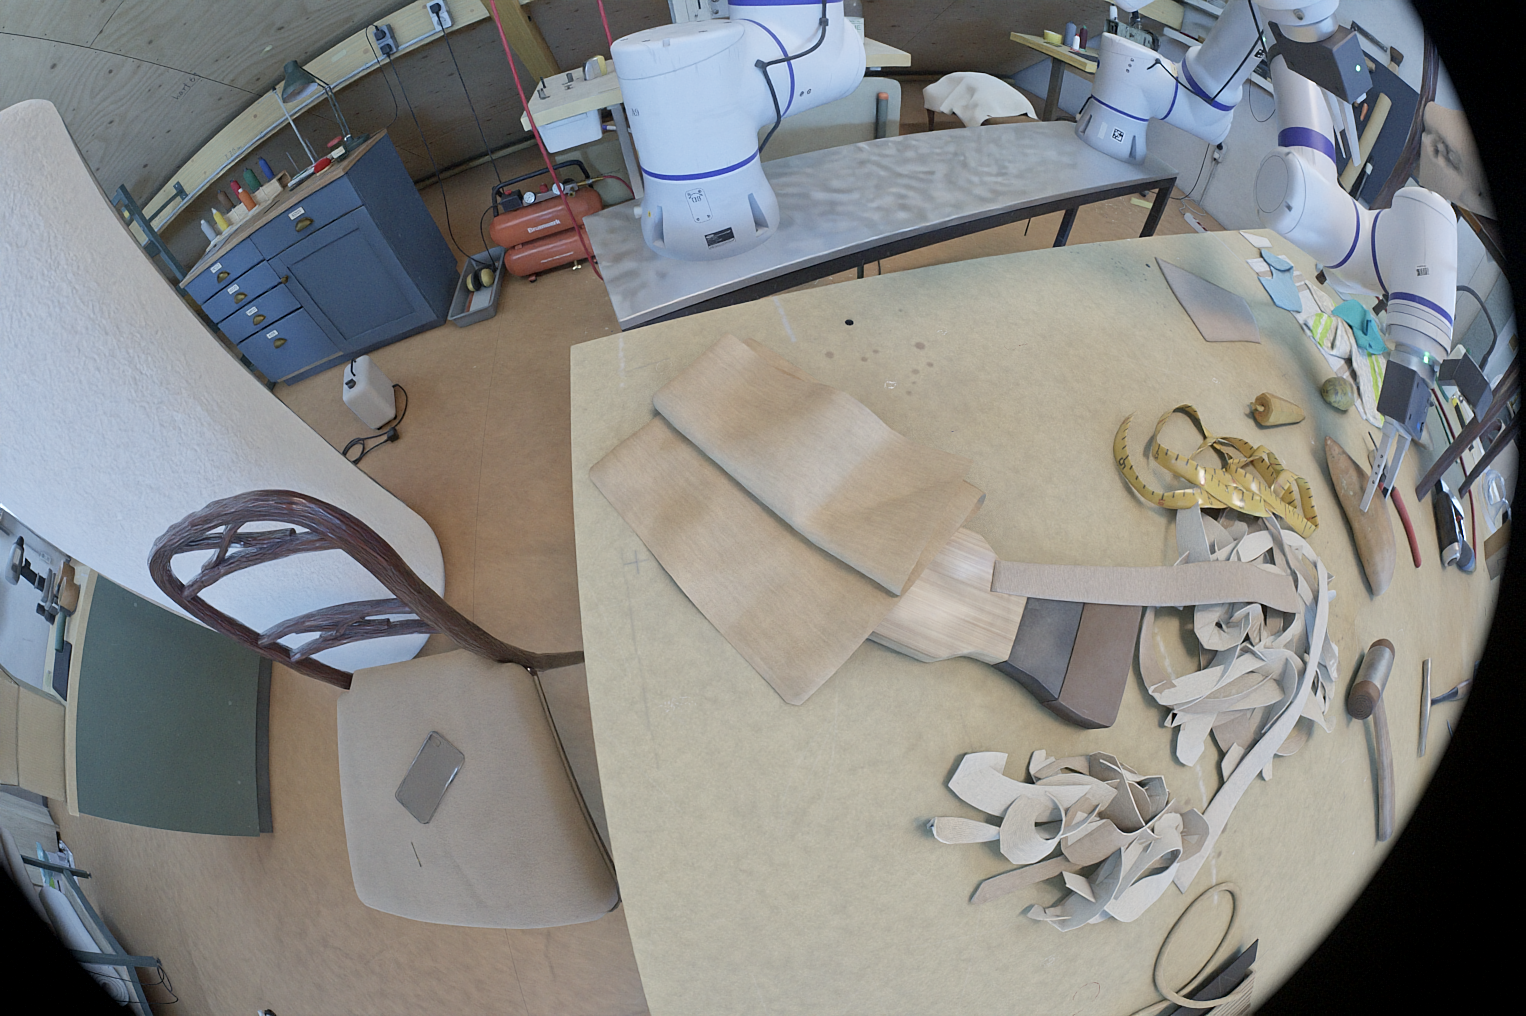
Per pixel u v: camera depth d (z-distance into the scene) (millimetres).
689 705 237
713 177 516
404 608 446
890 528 247
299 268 1424
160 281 455
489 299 1905
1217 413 257
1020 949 92
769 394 327
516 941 546
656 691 244
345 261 1475
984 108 1584
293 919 450
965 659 221
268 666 1005
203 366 527
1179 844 80
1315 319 246
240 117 1167
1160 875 78
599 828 742
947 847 155
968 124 1694
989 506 273
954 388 333
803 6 421
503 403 1531
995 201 599
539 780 460
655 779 212
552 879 368
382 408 1509
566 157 1995
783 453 287
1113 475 260
